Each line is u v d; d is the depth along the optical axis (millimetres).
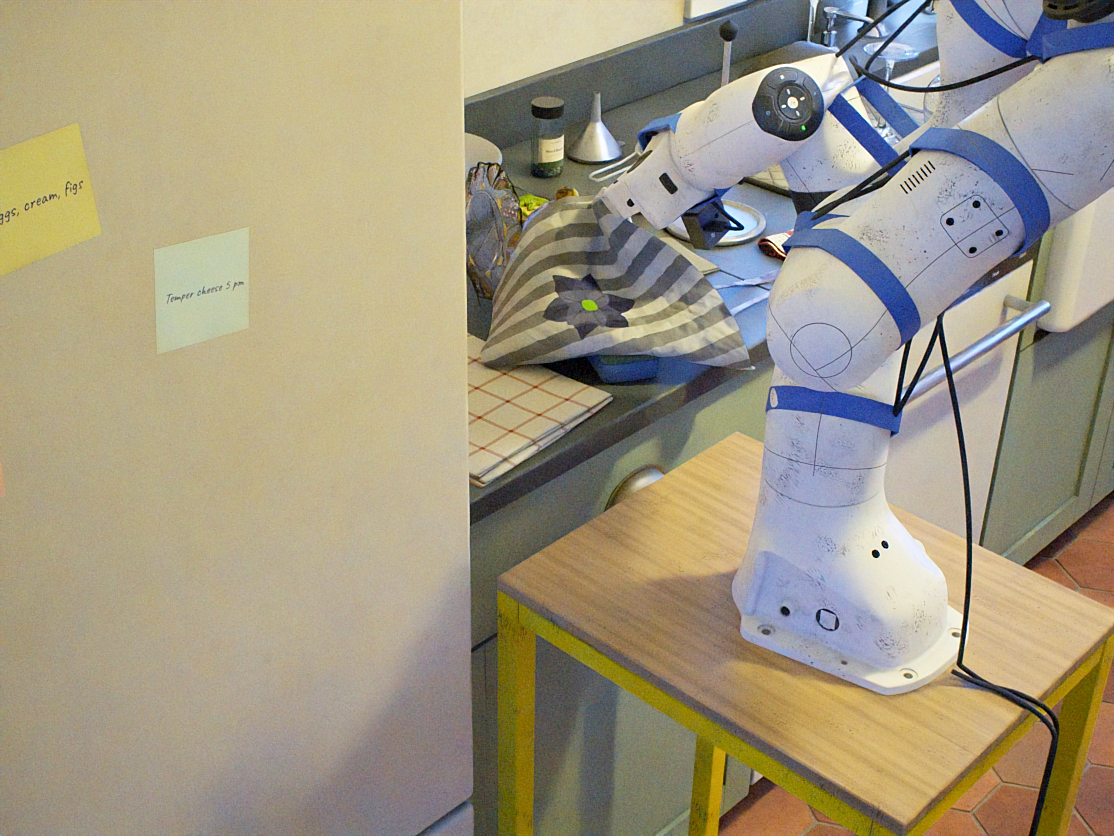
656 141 1553
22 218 960
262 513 1207
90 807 1191
